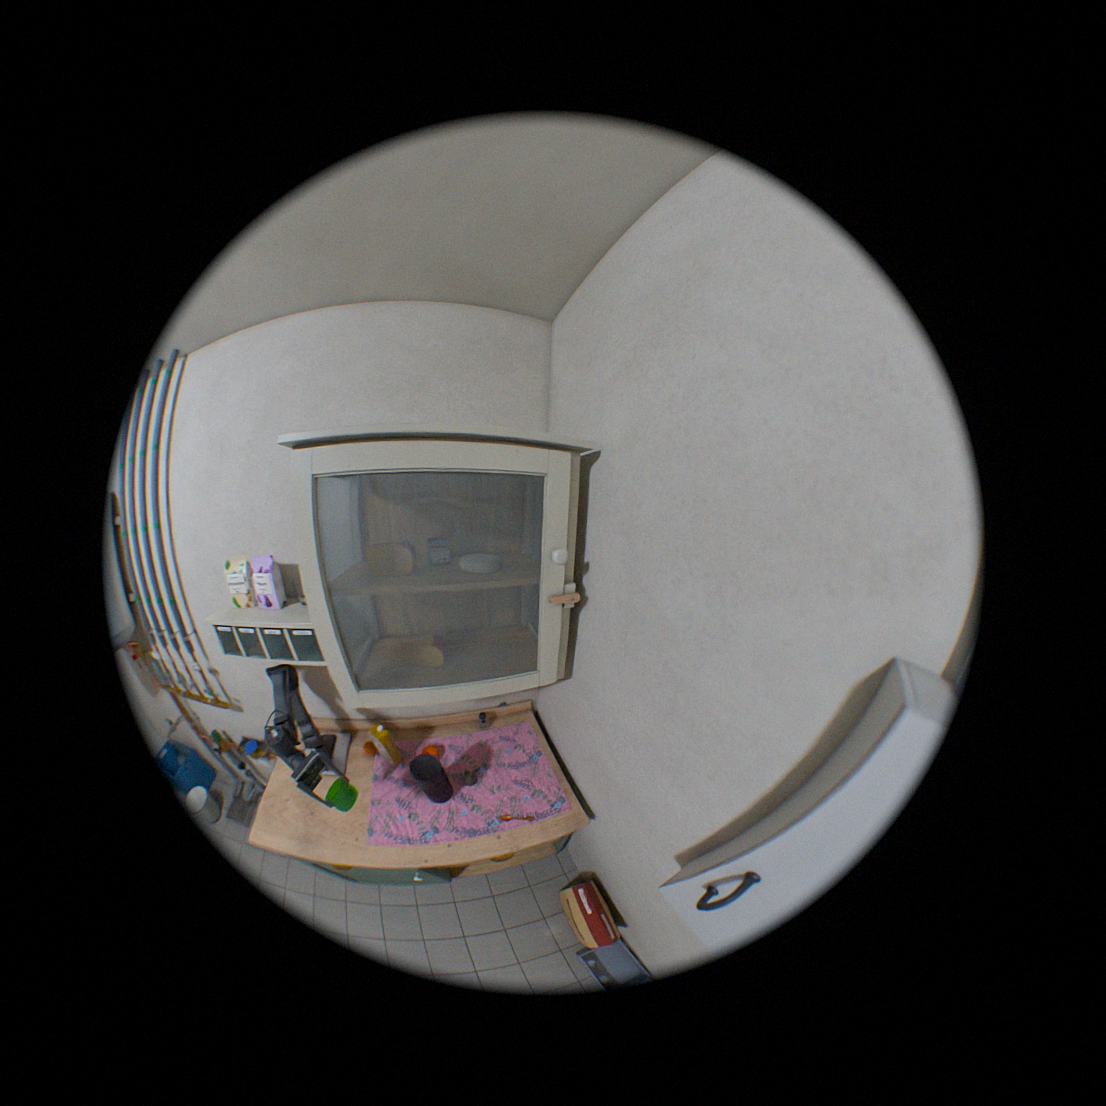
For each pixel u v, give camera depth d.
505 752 0.731
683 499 0.303
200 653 0.304
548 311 0.583
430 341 0.528
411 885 0.345
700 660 0.275
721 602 0.251
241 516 0.392
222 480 0.325
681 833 0.213
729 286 0.136
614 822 0.399
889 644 0.059
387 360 0.496
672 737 0.300
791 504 0.163
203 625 0.323
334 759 0.488
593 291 0.400
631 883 0.257
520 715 0.935
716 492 0.252
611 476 0.459
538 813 0.488
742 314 0.143
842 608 0.111
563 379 0.614
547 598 0.507
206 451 0.258
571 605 0.536
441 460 0.367
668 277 0.209
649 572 0.377
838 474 0.110
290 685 0.463
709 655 0.262
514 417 0.698
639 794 0.342
